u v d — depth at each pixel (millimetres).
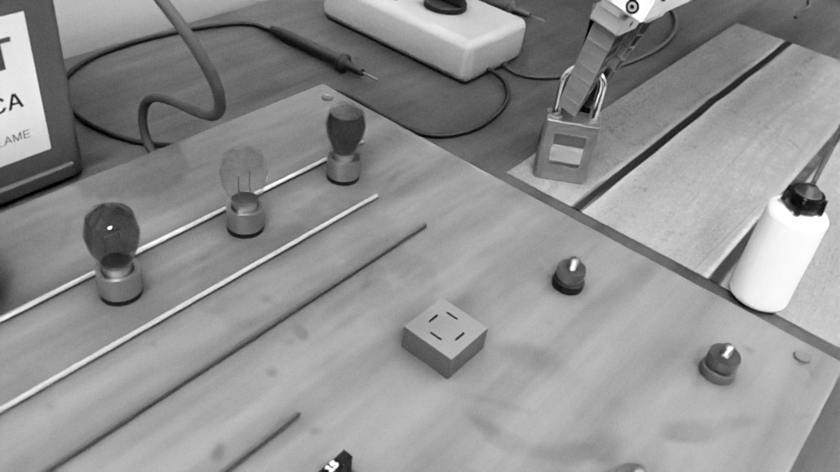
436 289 422
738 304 480
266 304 397
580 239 474
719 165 611
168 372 356
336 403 353
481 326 383
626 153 609
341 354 376
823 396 393
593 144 544
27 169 471
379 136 542
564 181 565
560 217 490
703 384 389
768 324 432
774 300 466
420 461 333
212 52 664
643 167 595
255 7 749
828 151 422
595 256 462
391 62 691
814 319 475
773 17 897
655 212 548
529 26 792
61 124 475
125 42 651
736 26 857
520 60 725
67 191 452
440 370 372
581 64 499
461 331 379
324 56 663
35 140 466
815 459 391
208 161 493
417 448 338
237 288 404
